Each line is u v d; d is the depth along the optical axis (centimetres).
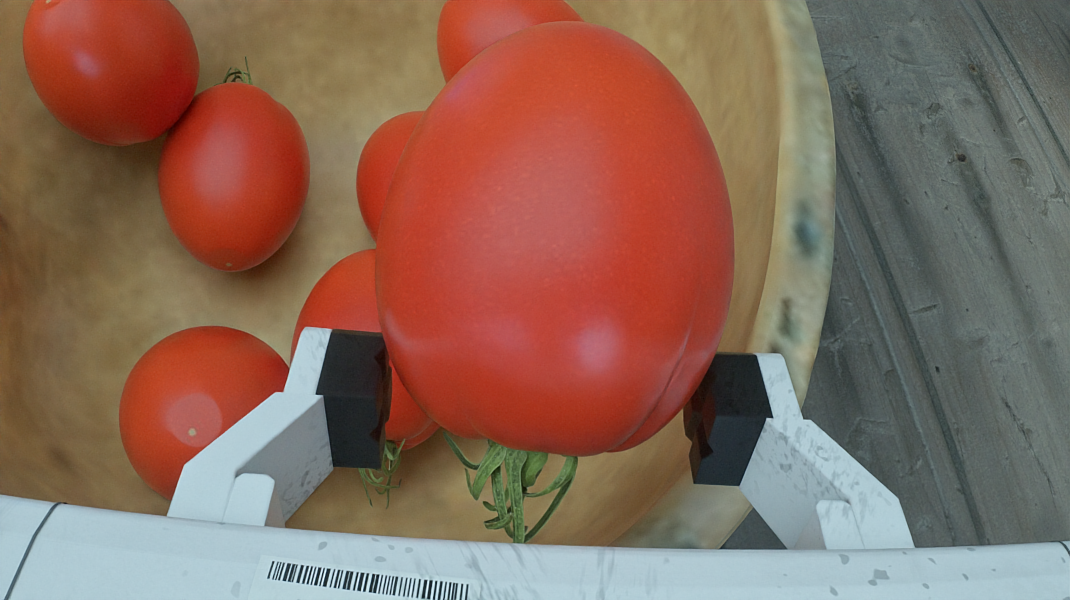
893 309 37.3
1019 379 36.5
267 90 34.4
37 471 22.9
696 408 14.6
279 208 29.3
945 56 44.8
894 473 34.0
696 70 29.2
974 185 41.0
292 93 34.8
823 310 19.6
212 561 9.3
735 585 9.7
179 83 27.0
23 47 24.4
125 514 9.8
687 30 29.6
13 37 26.5
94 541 9.3
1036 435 35.4
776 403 13.4
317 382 13.0
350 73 35.0
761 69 24.4
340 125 35.7
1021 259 39.4
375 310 26.3
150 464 22.1
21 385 24.8
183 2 30.5
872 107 42.3
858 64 43.6
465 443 30.5
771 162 22.4
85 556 9.1
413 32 34.3
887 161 40.9
